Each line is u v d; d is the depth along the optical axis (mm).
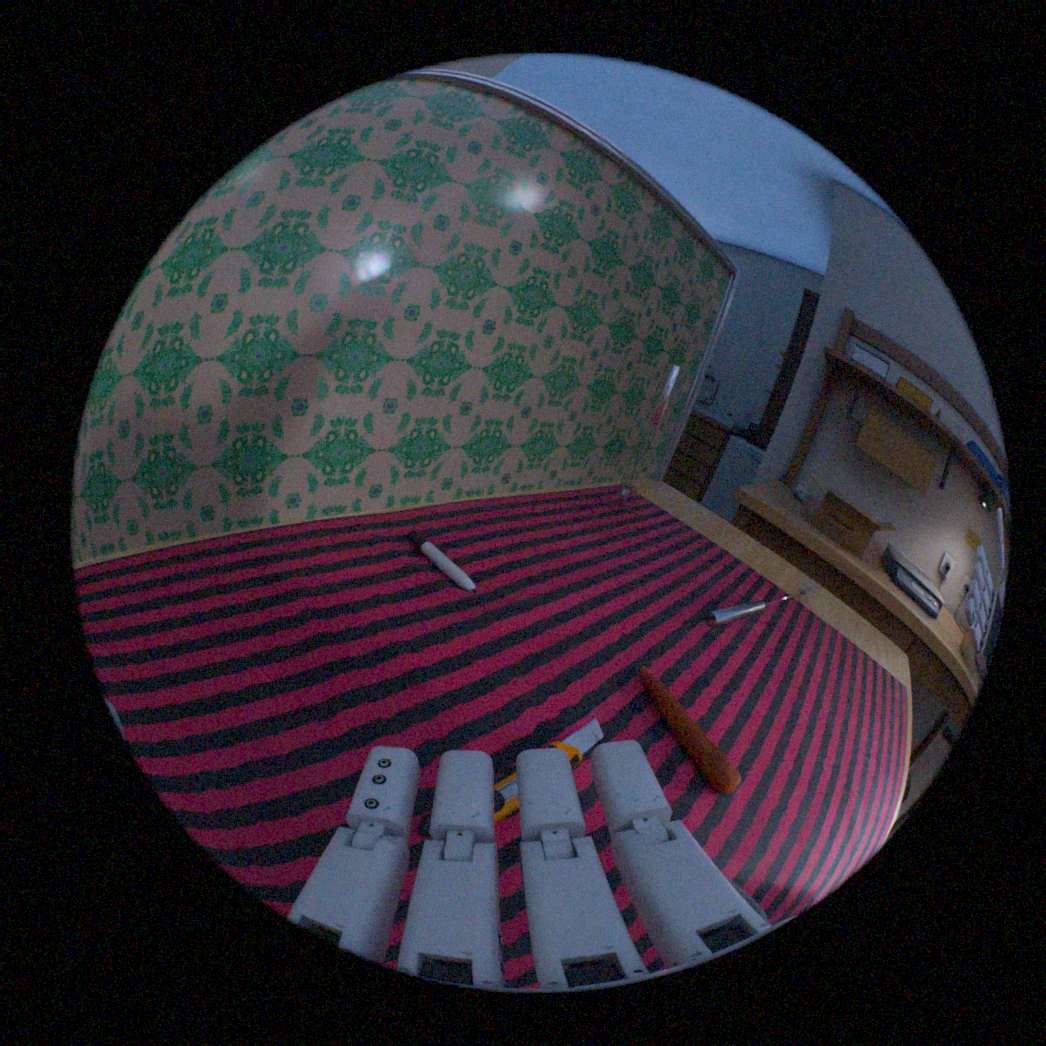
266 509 421
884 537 1206
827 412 1330
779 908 145
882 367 951
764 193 1580
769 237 2274
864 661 572
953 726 1221
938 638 625
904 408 1009
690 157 1559
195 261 195
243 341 301
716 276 809
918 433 1026
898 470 1003
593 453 847
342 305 361
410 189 319
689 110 939
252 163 146
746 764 329
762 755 343
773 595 700
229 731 205
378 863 50
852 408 1133
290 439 403
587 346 662
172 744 155
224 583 325
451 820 69
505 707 334
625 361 755
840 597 914
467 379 539
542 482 780
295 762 215
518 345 564
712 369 3352
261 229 236
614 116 1308
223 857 95
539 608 473
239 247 230
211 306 248
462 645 386
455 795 77
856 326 1124
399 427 506
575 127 350
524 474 732
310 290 324
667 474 3149
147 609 239
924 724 946
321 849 163
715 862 220
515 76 908
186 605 276
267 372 341
